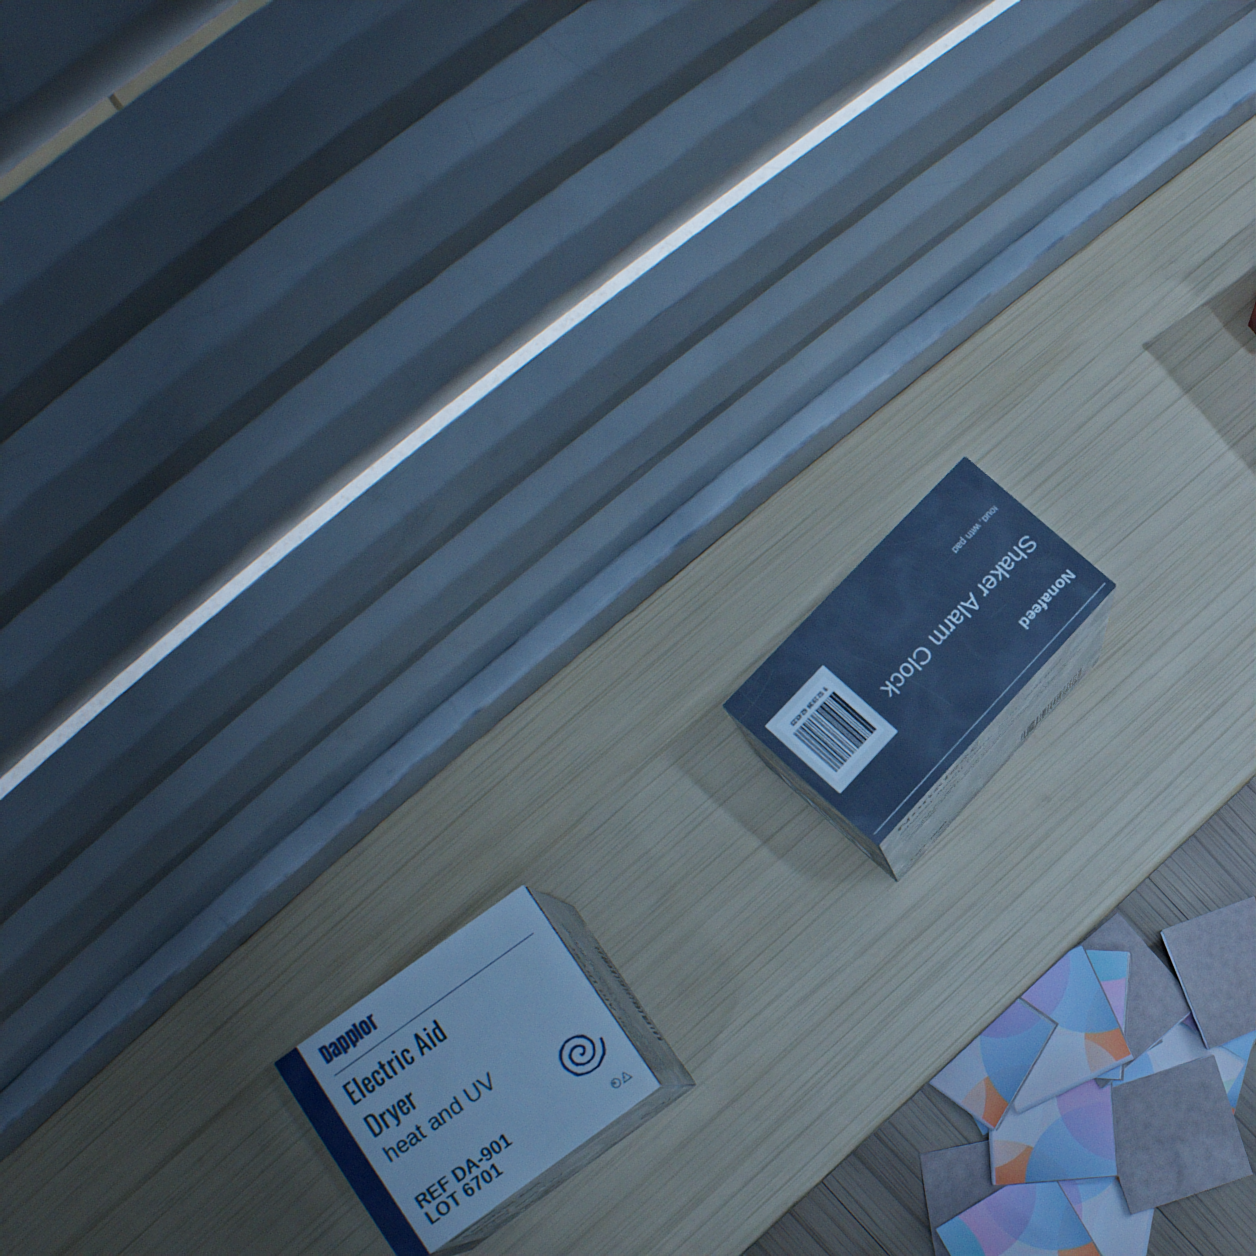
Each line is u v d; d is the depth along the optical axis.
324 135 0.486
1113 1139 1.268
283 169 0.483
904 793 0.762
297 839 0.825
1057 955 0.898
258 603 0.650
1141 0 0.835
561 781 0.889
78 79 0.405
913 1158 1.283
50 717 0.599
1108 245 1.015
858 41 0.684
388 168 0.528
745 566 0.934
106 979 0.779
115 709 0.625
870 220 0.817
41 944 0.699
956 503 0.802
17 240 0.421
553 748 0.893
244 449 0.581
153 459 0.536
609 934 0.871
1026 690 0.796
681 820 0.892
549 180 0.603
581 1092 0.755
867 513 0.951
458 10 0.489
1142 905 1.358
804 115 0.699
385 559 0.698
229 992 0.836
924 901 0.897
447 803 0.878
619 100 0.591
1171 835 0.923
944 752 0.769
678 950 0.873
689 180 0.671
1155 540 0.967
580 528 0.840
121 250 0.452
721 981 0.872
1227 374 1.001
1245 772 0.938
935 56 1.035
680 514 0.897
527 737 0.893
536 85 0.551
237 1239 0.803
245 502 0.599
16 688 0.565
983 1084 1.270
